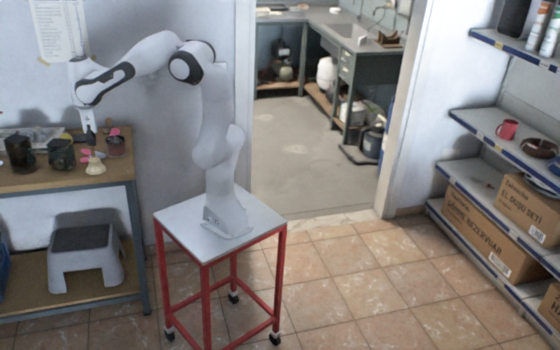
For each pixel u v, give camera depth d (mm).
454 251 3022
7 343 2220
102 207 2553
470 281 2790
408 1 3515
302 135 4326
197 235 1788
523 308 2494
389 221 3258
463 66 2800
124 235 2694
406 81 2775
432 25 2572
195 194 2695
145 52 1547
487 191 2829
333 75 4735
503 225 2573
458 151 3162
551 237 2339
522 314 2560
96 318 2379
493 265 2704
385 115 4500
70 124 2259
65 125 2255
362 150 4146
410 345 2360
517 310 2613
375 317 2503
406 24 3664
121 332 2315
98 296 2285
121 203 2577
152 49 1536
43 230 2517
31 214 2446
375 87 4645
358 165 3910
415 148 3030
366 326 2447
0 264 2414
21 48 2020
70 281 2358
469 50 2751
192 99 2383
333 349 2309
